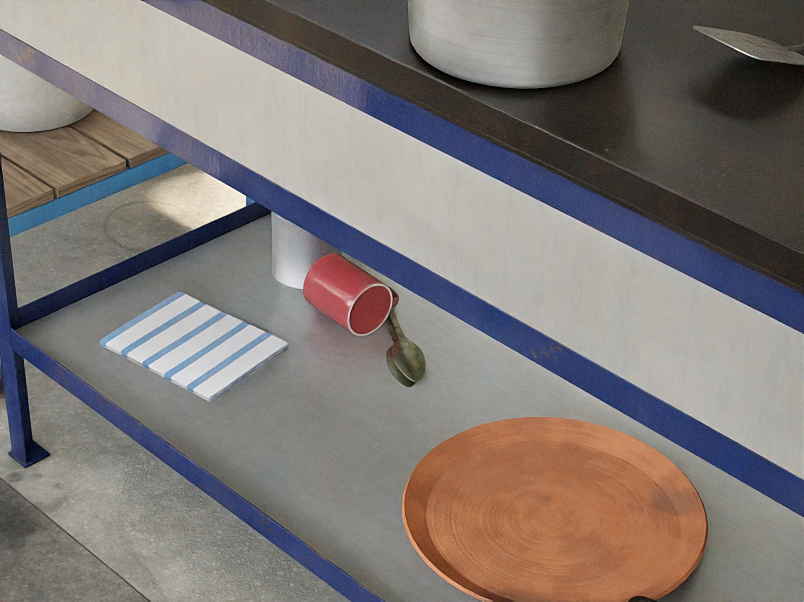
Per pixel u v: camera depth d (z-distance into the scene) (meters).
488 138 1.491
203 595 2.240
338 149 1.656
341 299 2.338
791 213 1.393
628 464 2.147
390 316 2.401
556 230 1.480
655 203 1.379
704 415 1.436
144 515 2.367
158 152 2.615
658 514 2.070
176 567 2.283
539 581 1.968
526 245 1.515
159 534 2.335
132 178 2.599
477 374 2.310
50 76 1.990
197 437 2.182
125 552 2.304
